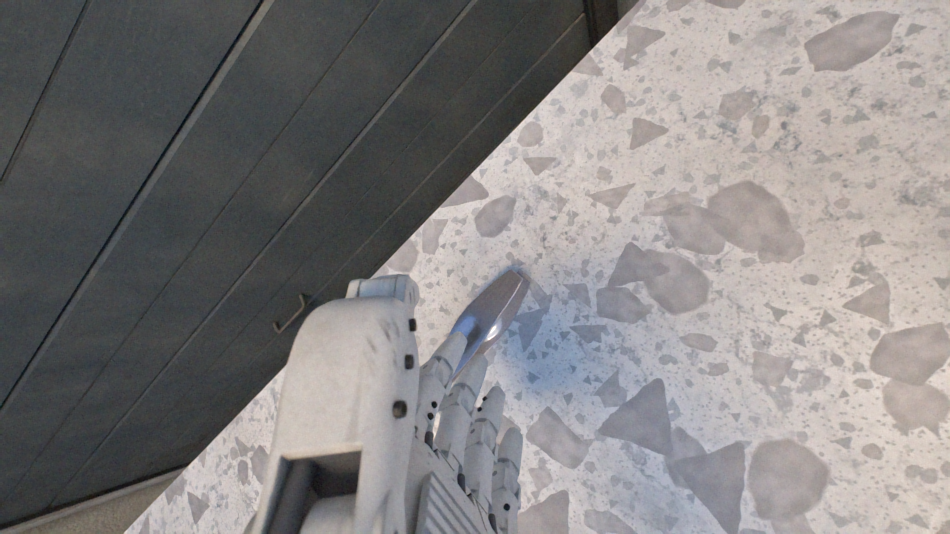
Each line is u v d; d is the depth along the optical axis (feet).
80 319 2.174
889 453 0.527
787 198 0.615
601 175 0.761
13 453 2.781
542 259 0.799
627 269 0.717
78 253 1.856
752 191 0.638
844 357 0.560
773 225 0.619
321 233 2.793
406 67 2.081
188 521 1.279
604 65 0.785
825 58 0.613
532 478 0.754
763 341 0.607
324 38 1.714
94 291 2.080
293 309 3.417
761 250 0.623
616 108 0.763
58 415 2.731
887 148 0.565
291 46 1.662
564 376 0.748
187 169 1.834
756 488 0.590
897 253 0.547
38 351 2.200
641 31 0.757
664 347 0.672
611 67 0.778
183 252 2.214
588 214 0.764
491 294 0.724
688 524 0.625
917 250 0.537
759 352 0.608
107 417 3.099
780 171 0.623
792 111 0.625
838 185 0.586
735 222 0.644
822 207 0.592
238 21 1.481
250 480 1.154
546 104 0.837
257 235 2.443
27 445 2.800
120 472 4.040
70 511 3.927
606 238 0.742
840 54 0.604
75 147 1.504
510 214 0.846
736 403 0.614
